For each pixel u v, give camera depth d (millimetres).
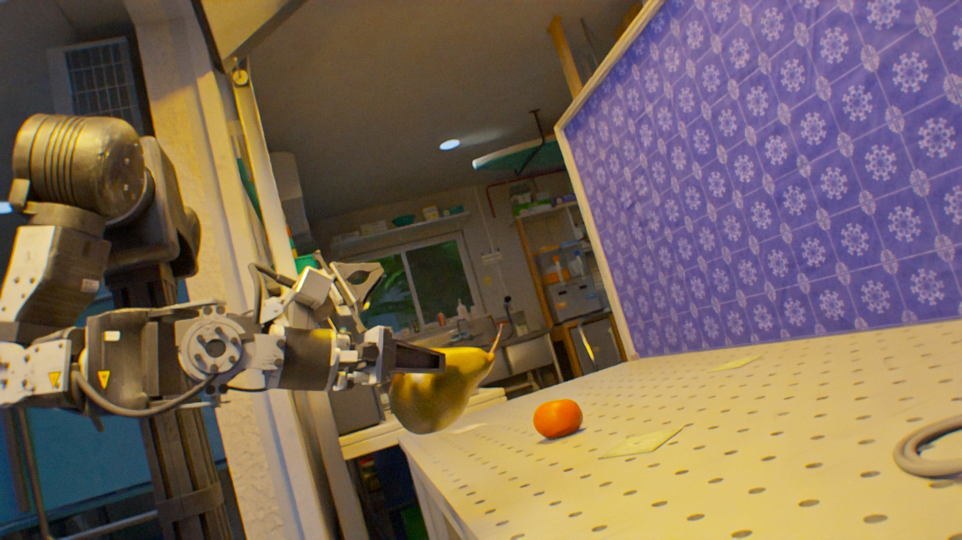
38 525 1883
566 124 1766
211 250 1744
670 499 444
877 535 290
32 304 552
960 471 313
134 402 494
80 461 1819
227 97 2231
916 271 816
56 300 569
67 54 2092
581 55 3681
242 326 497
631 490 497
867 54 805
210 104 1808
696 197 1266
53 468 1797
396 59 3141
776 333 1129
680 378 1073
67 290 571
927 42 721
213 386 482
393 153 4459
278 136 3607
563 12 3164
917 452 378
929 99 738
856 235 900
